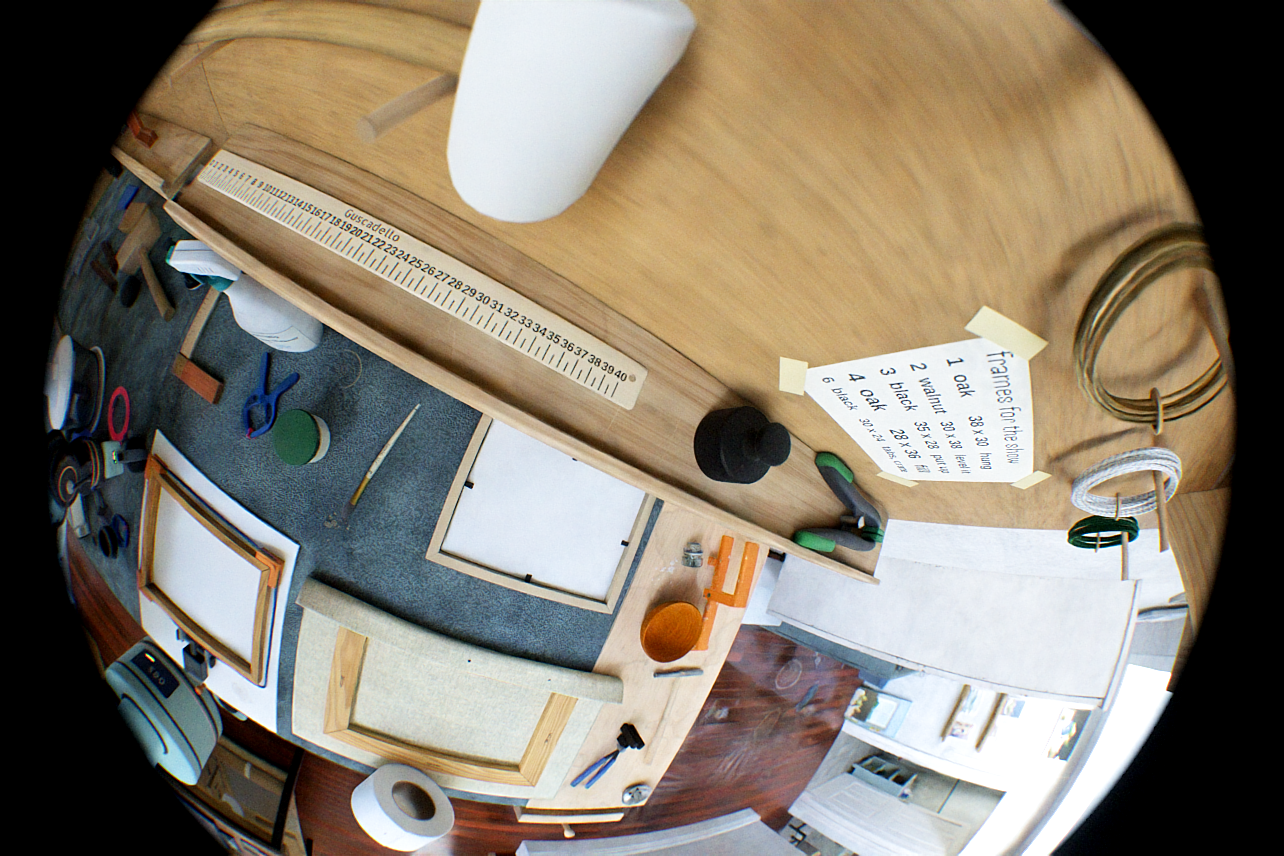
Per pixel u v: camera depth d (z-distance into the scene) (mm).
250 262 114
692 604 564
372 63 78
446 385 176
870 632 769
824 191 101
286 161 124
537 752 441
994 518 272
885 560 849
